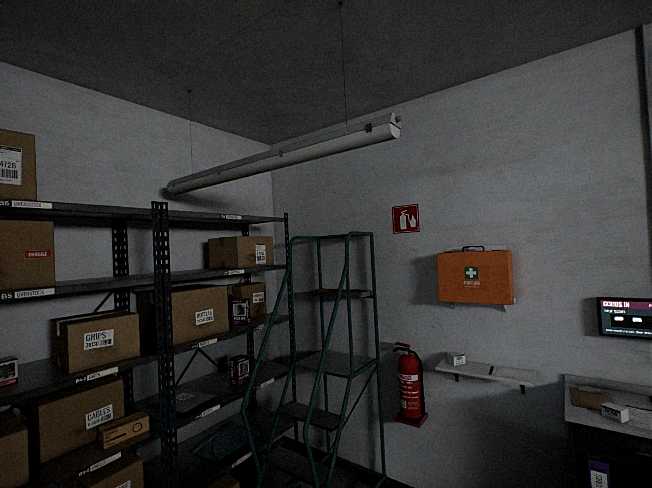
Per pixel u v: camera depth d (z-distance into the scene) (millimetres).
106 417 1701
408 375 2219
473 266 1983
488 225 2064
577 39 1726
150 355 1696
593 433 1445
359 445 2637
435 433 2277
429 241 2285
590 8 1496
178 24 1466
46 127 1804
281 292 2353
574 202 1810
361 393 2521
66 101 1884
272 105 2322
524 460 1965
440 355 2250
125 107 2139
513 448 1999
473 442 2132
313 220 2884
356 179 2622
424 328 2313
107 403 1709
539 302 1911
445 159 2214
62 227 1838
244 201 2896
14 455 1334
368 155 2556
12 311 1655
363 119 2578
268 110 2401
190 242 2459
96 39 1538
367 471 2490
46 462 1493
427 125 2283
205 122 2560
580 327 1801
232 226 2777
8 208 1456
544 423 1904
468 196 2131
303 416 2130
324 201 2811
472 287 1988
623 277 1696
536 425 1927
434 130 2255
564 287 1841
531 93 1921
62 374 1474
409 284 2374
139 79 1900
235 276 2775
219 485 2119
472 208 2118
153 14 1399
